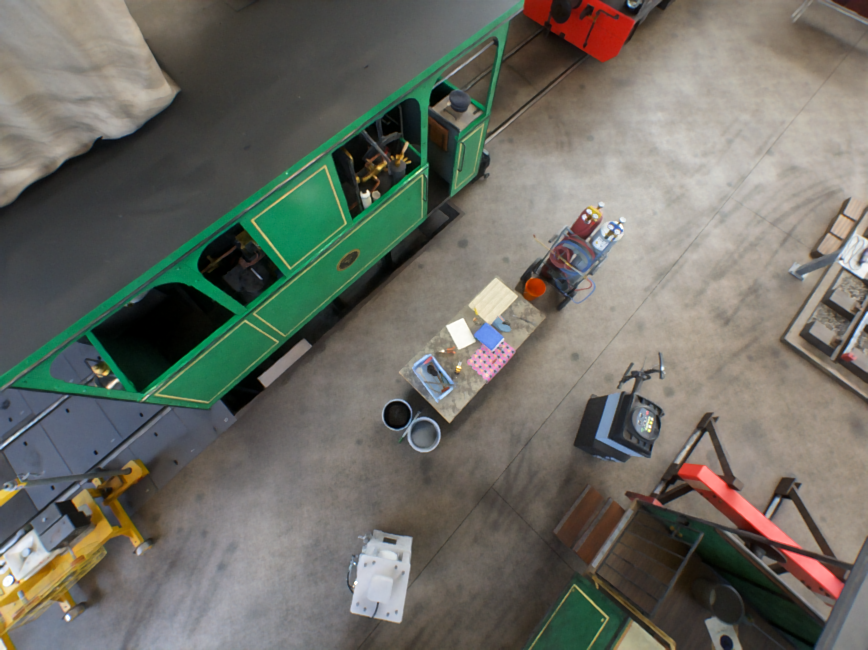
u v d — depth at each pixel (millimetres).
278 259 2746
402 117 4158
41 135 1743
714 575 3208
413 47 2464
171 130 2086
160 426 4252
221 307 3832
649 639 2208
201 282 2323
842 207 5384
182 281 2201
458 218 5272
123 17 1616
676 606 3128
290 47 2318
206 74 2202
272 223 2433
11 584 3117
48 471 4075
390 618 2971
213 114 2143
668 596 3151
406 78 2417
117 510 3834
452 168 3938
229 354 3154
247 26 2331
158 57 2215
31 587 3315
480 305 3935
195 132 2102
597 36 5963
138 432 4260
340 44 2373
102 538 3476
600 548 3298
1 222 1854
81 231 1898
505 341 3807
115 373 2715
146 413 4299
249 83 2220
